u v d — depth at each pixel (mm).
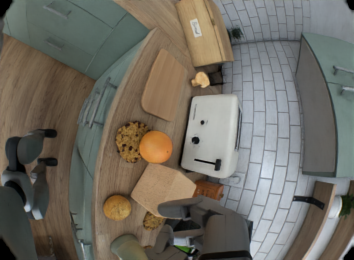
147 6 260
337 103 140
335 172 118
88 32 328
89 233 242
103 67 622
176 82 391
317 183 277
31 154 188
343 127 118
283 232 304
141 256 184
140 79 293
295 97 480
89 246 235
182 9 360
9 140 103
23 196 91
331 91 158
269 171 489
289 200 366
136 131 282
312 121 322
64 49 407
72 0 135
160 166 301
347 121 106
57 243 368
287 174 422
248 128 627
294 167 409
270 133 541
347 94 103
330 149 166
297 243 191
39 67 423
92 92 722
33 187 205
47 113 564
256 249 342
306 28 319
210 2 316
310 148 326
